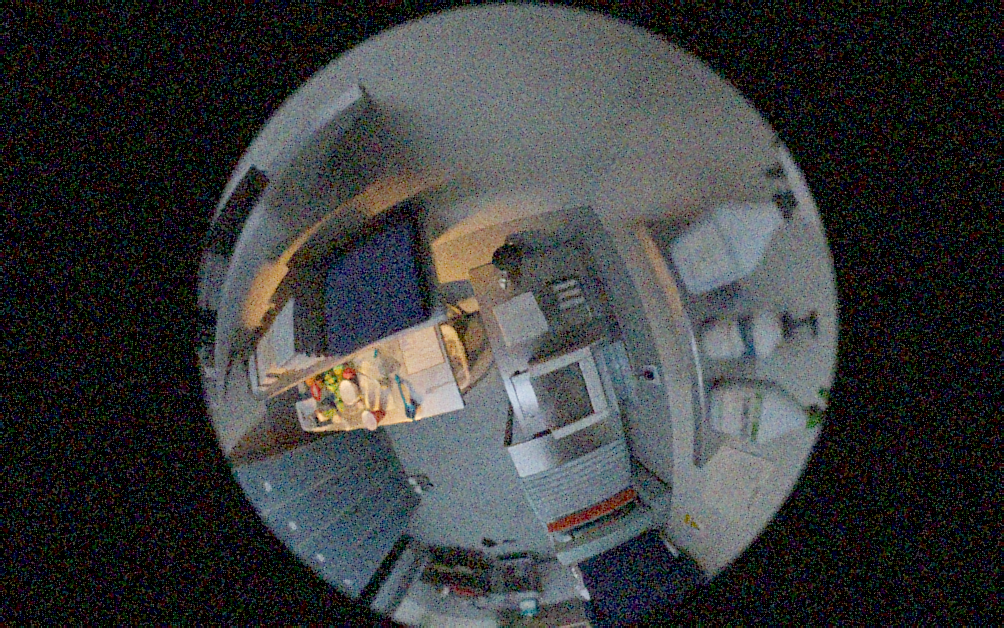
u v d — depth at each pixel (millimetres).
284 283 231
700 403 195
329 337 295
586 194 564
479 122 228
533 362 702
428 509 1366
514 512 1400
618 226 544
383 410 752
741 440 173
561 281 864
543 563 1094
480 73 111
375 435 1329
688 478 360
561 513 661
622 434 746
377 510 755
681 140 157
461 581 749
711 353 185
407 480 1390
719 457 236
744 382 130
